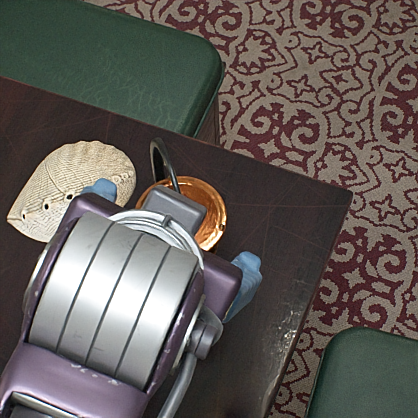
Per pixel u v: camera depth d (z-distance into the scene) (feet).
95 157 3.010
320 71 5.560
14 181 3.072
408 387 3.354
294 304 2.874
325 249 2.947
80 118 3.165
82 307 1.424
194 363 1.524
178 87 3.909
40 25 4.050
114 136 3.132
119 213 1.813
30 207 2.968
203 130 4.259
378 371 3.386
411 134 5.370
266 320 2.855
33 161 3.101
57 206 2.942
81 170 2.984
